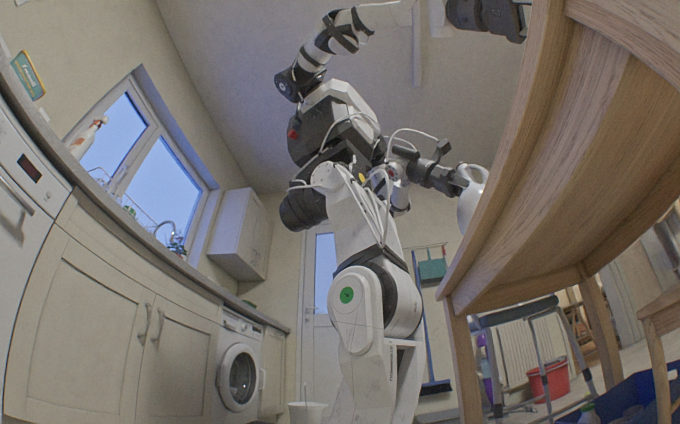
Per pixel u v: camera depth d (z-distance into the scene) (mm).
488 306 738
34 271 322
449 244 2375
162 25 1455
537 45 190
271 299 2291
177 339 849
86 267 509
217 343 1108
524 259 606
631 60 107
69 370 332
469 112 2323
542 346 1509
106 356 486
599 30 116
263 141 2554
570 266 739
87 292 495
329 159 764
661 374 145
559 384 1056
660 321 195
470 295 591
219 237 2073
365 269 419
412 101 2247
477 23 398
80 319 440
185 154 2008
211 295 1165
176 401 703
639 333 1170
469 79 2041
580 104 185
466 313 741
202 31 1611
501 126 2441
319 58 678
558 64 196
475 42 1760
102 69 970
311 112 831
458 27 447
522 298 723
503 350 1596
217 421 908
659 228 1809
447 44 1799
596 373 1078
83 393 341
